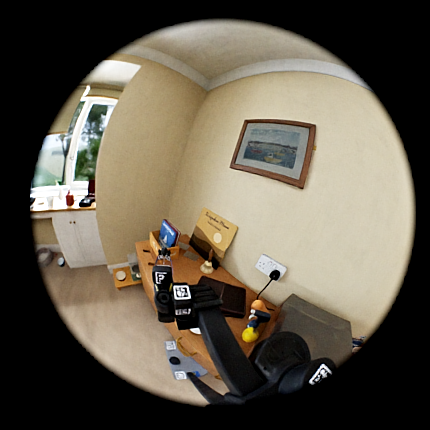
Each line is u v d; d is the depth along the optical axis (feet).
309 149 1.131
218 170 2.307
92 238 2.036
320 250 1.153
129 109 1.410
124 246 2.846
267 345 0.312
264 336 0.777
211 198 2.457
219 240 2.202
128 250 3.004
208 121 2.502
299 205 1.368
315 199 1.212
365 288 0.470
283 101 1.244
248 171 1.792
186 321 0.516
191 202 2.942
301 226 1.354
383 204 0.420
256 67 1.187
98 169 1.552
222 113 2.179
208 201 2.519
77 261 1.444
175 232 1.899
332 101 0.630
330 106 0.707
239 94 1.810
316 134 1.052
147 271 1.482
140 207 2.966
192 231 2.954
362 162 0.627
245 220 1.944
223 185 2.233
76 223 1.440
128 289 2.402
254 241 1.840
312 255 1.226
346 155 0.802
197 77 1.904
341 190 0.943
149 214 3.299
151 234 1.996
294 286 1.352
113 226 2.388
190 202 2.972
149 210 3.251
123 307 1.727
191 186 2.935
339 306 0.732
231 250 2.151
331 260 1.022
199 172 2.712
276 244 1.596
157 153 2.705
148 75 1.027
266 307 1.432
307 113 1.042
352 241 0.823
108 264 2.398
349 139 0.692
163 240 2.120
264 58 0.801
